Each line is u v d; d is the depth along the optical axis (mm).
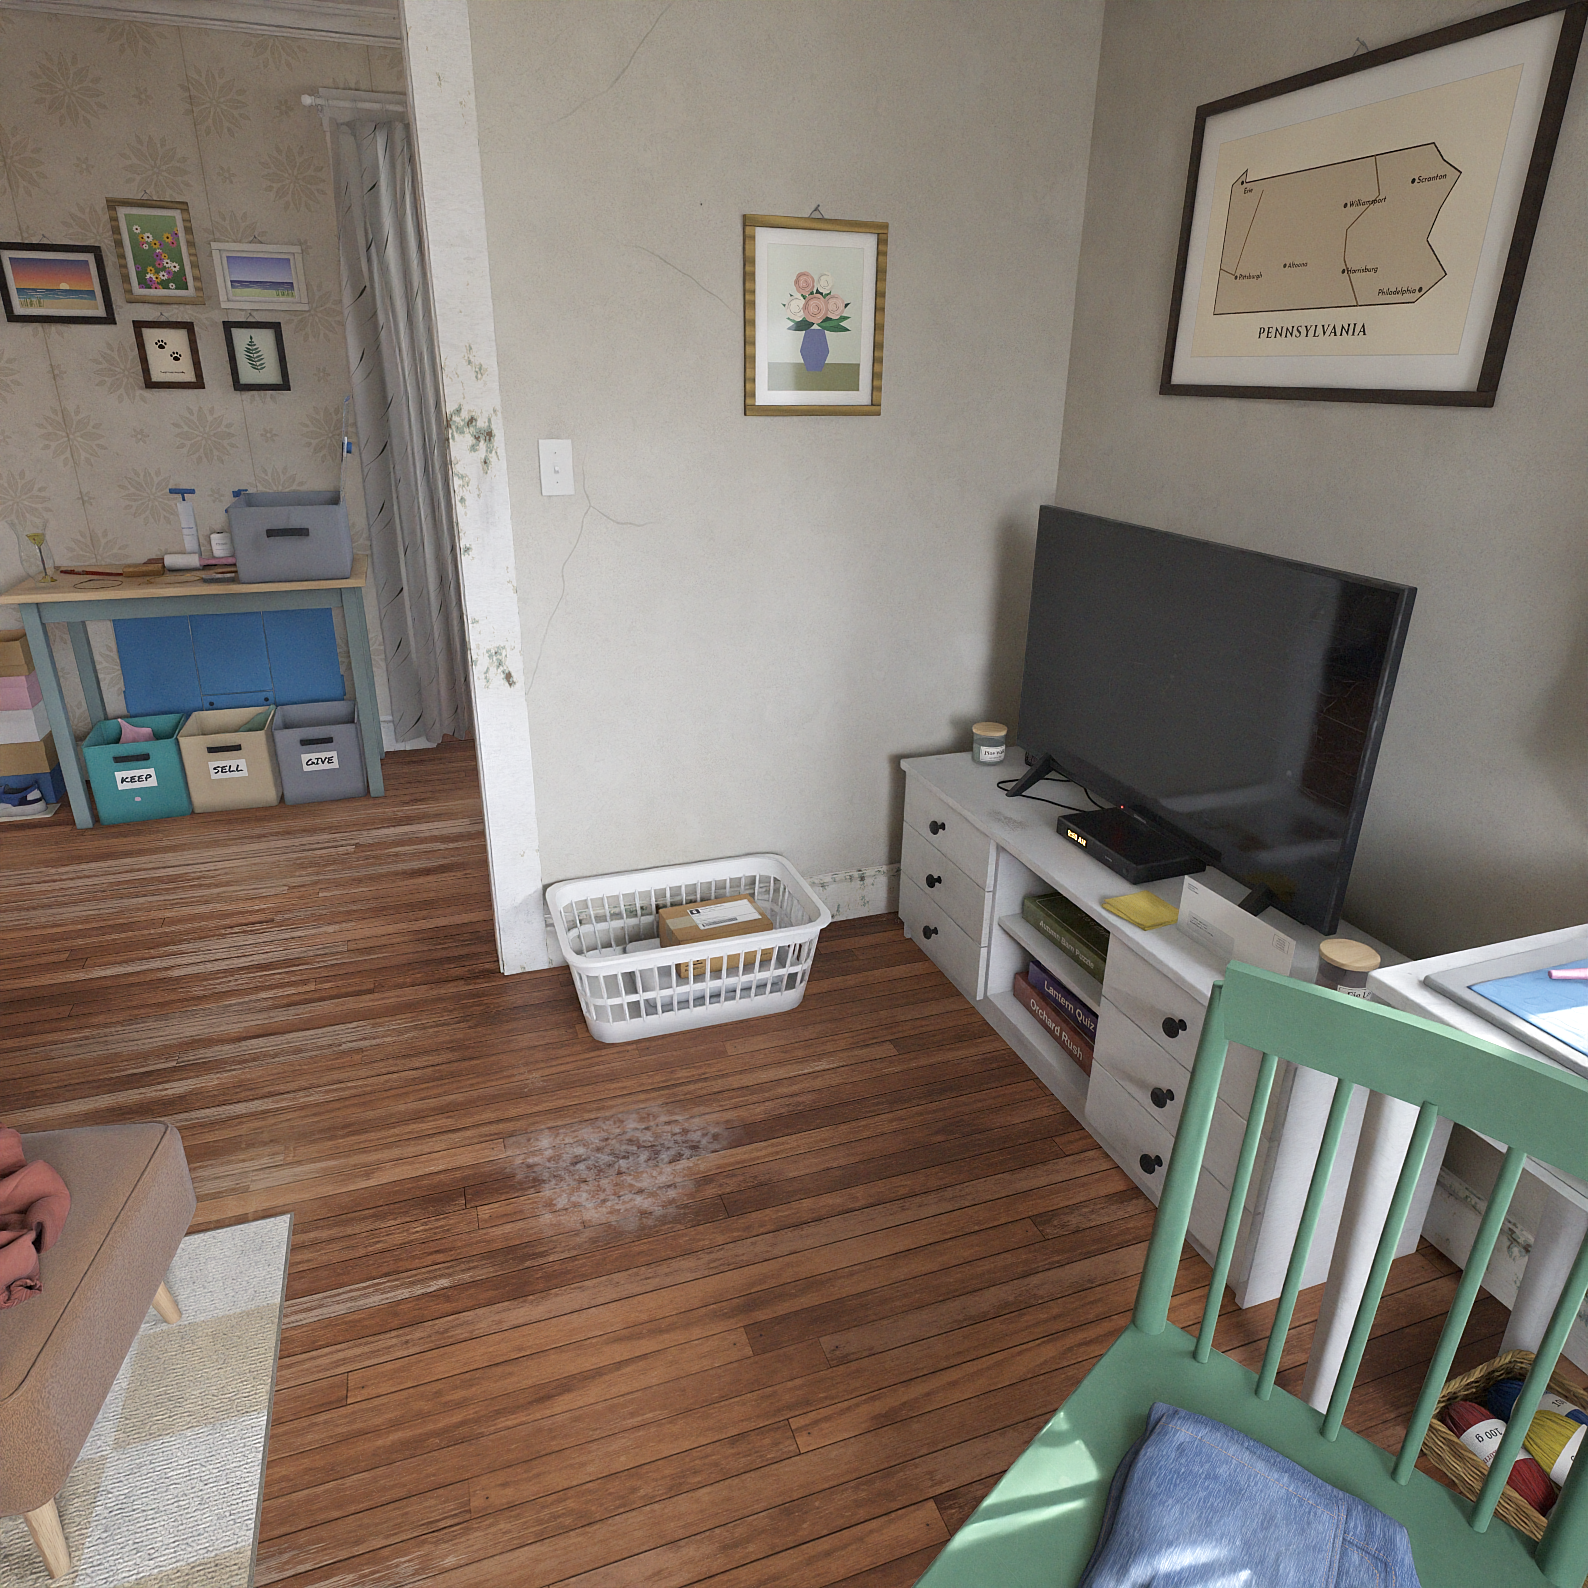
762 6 2075
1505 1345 1612
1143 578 2013
